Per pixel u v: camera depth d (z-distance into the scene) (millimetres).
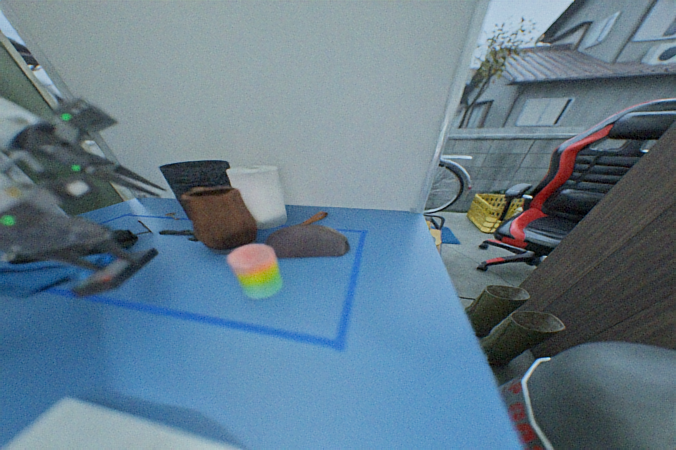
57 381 242
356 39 458
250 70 533
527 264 1361
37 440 189
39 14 544
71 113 293
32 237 243
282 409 214
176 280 402
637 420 262
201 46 521
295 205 778
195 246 518
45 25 557
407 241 521
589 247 705
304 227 435
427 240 523
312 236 438
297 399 222
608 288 629
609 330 609
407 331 293
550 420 340
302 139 620
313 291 368
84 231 253
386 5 417
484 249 1597
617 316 595
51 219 239
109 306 345
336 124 576
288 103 565
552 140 2322
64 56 599
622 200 631
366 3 421
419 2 406
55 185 262
